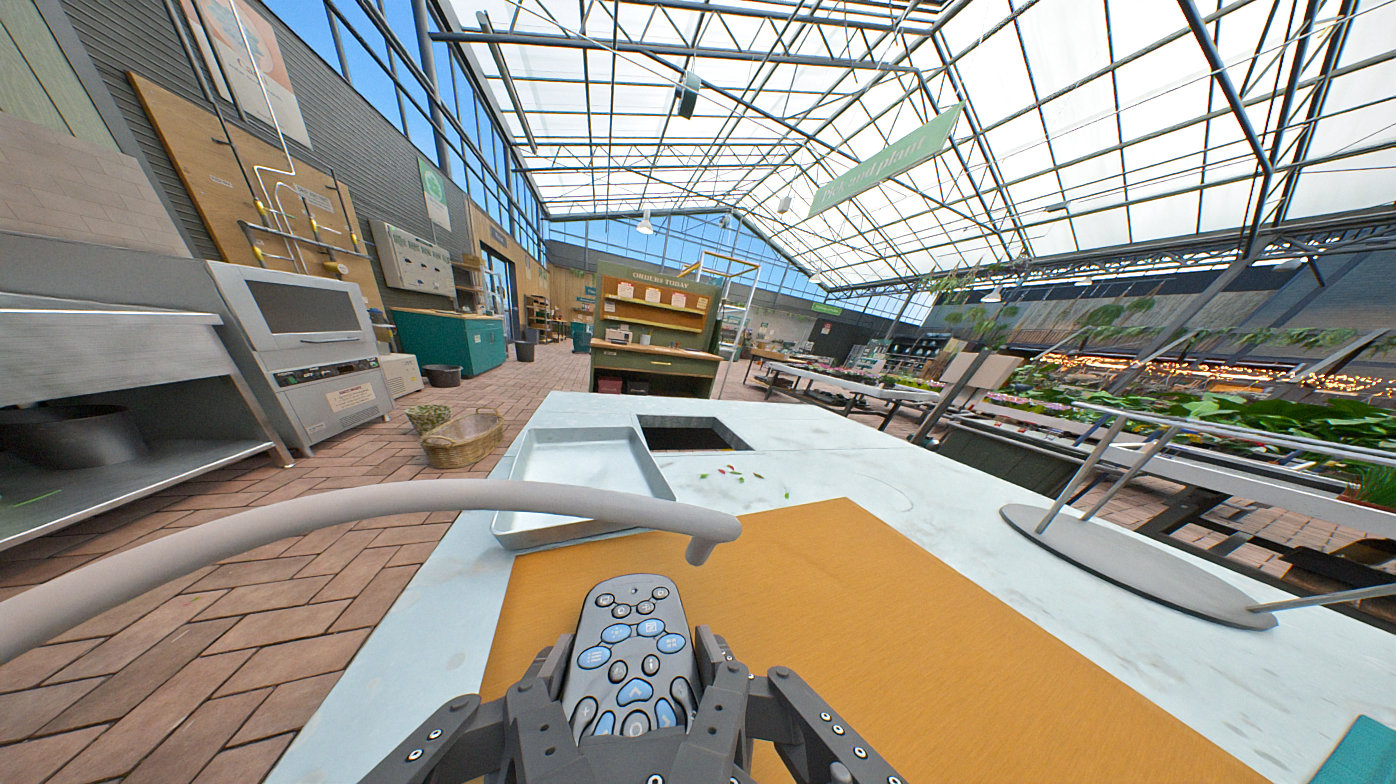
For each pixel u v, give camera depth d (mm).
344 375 1450
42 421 868
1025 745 129
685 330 2150
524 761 64
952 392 2380
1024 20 3654
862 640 166
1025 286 12478
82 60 1006
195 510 962
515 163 5690
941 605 199
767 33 3819
